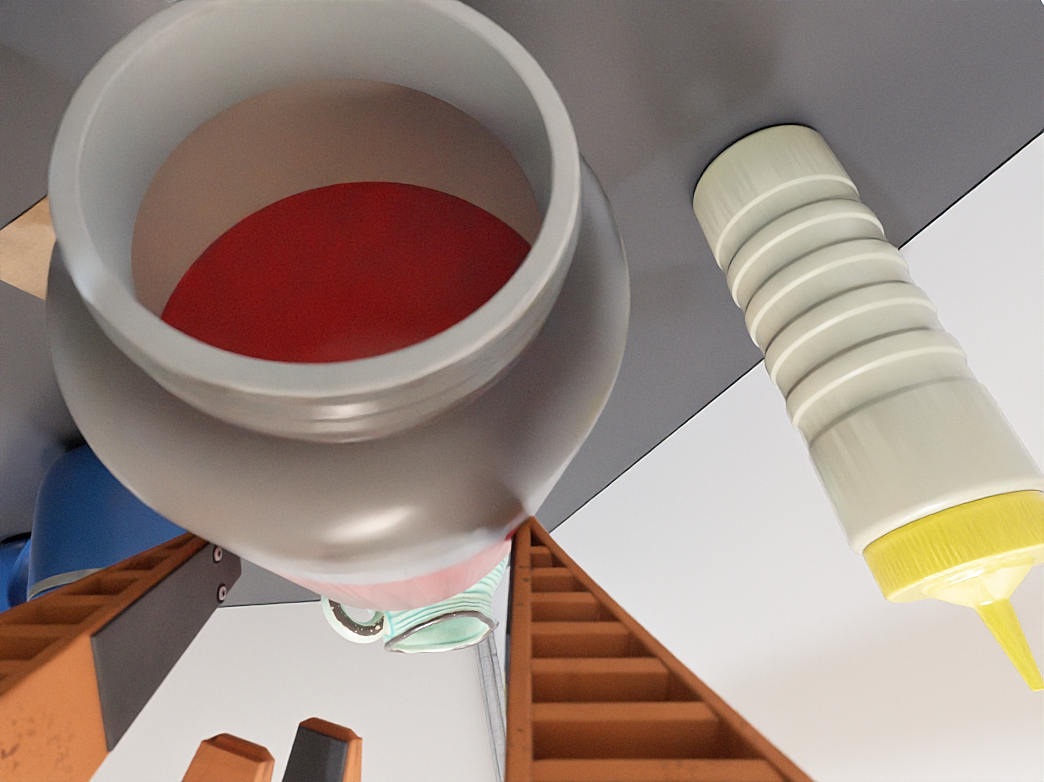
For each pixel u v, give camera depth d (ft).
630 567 2.101
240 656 2.416
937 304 1.359
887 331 0.873
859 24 0.962
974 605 0.802
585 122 1.009
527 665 0.325
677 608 1.910
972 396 0.822
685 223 1.239
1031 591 1.176
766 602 1.652
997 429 0.801
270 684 2.409
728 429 1.805
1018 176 1.252
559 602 0.393
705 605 1.821
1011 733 1.184
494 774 2.575
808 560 1.562
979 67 1.071
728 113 1.048
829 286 0.926
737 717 0.283
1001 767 1.192
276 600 2.538
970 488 0.761
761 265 1.006
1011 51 1.057
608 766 0.257
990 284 1.277
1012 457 0.781
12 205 0.935
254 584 2.351
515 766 0.256
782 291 0.966
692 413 1.909
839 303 0.906
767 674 1.631
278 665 2.453
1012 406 1.227
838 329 0.899
